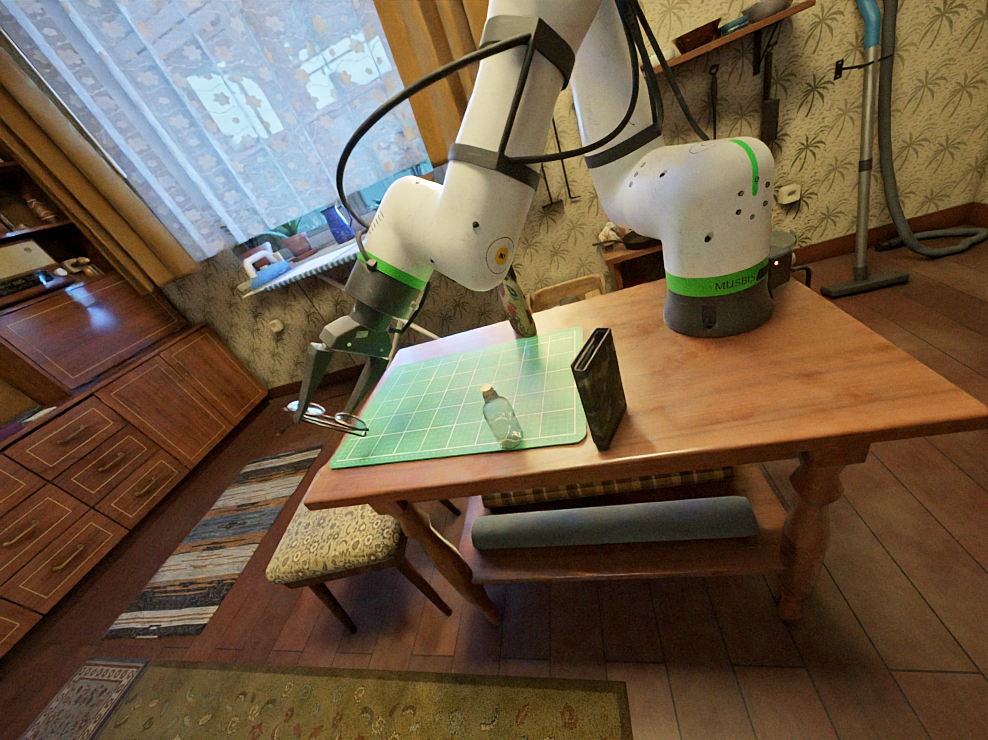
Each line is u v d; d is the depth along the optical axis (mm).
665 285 706
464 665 890
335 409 2277
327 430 2094
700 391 456
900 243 1580
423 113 1350
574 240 1820
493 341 774
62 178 1576
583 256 1862
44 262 1848
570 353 625
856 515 855
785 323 501
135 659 1254
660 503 743
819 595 764
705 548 699
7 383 1804
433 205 412
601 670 790
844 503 883
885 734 596
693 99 1438
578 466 433
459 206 376
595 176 610
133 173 1710
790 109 1420
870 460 941
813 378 412
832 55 1318
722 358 489
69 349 1836
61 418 1670
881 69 1281
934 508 813
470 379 673
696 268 492
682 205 458
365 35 1272
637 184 535
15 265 1750
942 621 674
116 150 1827
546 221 1781
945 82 1324
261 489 1833
